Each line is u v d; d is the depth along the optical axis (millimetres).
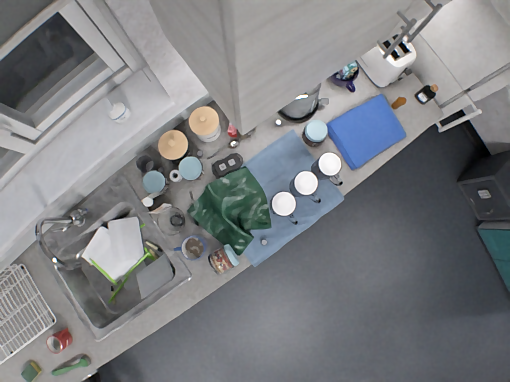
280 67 460
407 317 2080
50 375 1174
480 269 2101
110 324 1193
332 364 2059
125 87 1048
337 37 487
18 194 1022
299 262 2112
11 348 1159
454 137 2174
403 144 1246
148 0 569
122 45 874
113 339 1190
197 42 450
